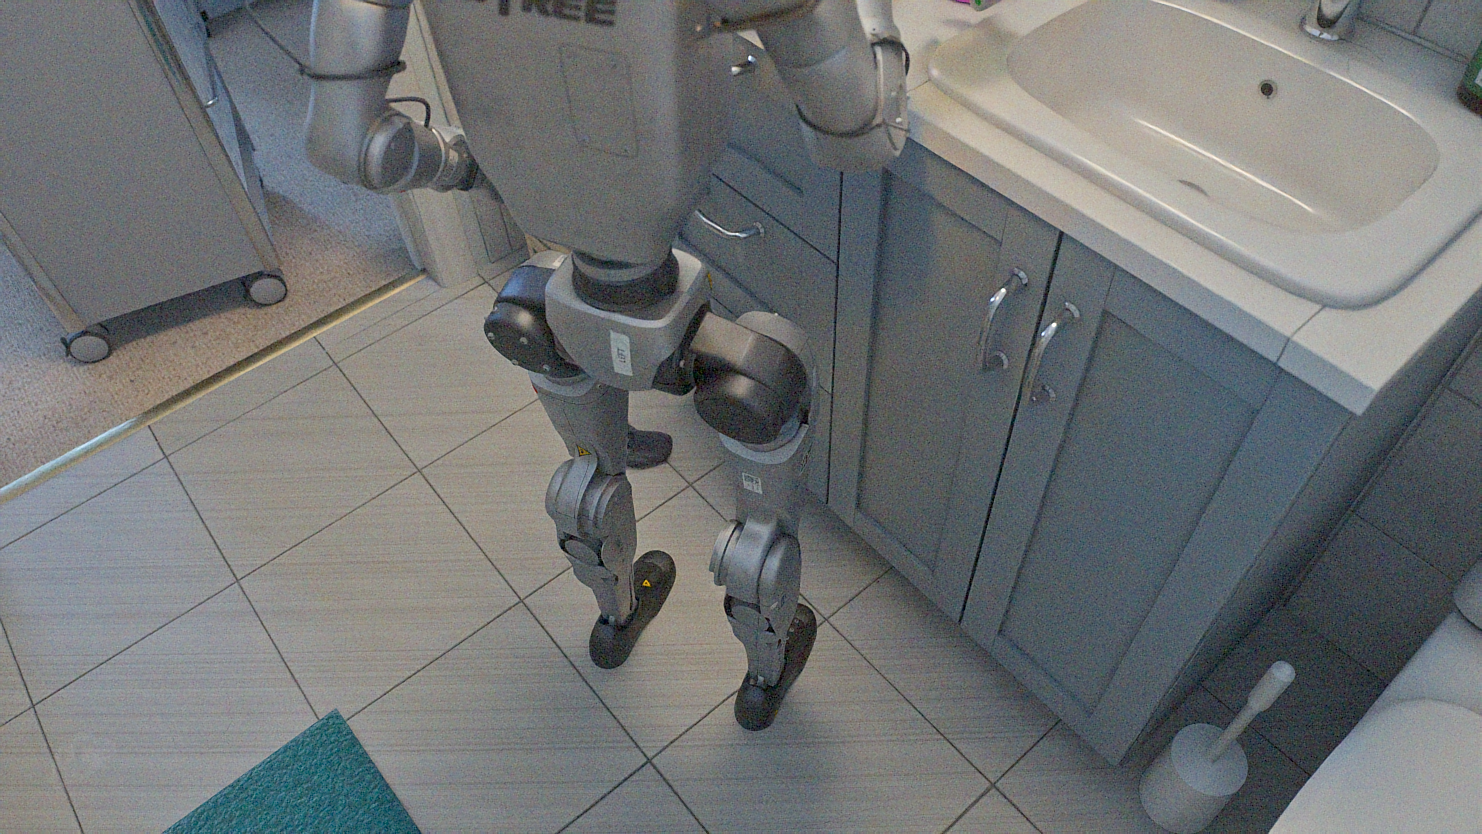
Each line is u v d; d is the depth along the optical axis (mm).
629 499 1278
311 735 1436
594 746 1425
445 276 2011
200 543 1665
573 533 1241
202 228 1843
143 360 1939
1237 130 1008
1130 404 920
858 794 1369
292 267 2093
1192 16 987
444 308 1998
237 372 1904
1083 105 1072
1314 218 964
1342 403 717
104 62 1574
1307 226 961
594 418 1136
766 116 1135
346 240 2140
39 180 1656
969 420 1123
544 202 791
